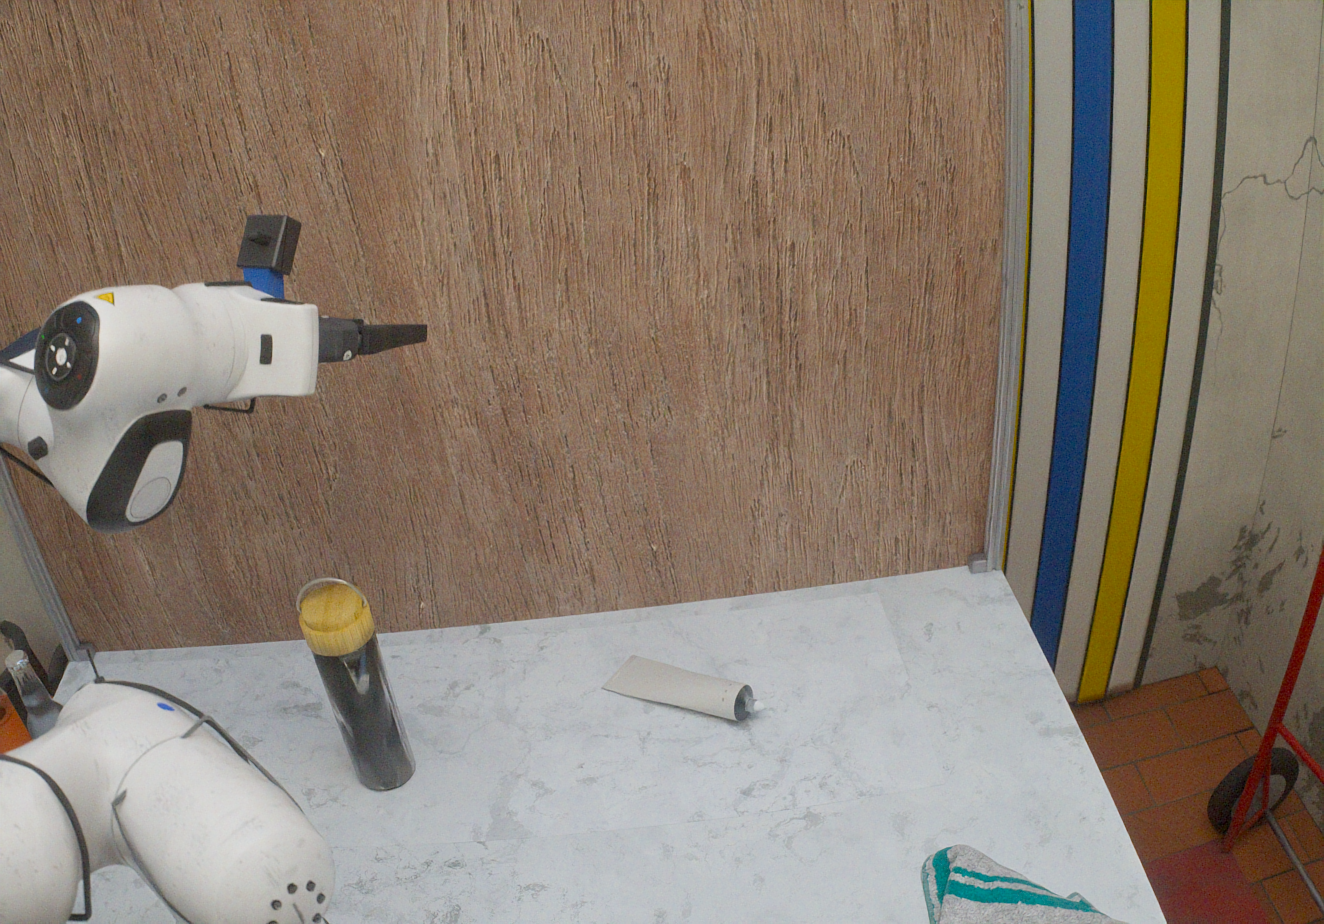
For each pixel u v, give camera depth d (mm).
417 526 1264
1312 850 1705
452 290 1127
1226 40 1498
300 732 1190
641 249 1122
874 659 1226
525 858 1023
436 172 1064
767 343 1184
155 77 983
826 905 945
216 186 1047
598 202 1094
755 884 975
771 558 1323
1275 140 1594
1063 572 1937
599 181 1083
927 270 1155
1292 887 1647
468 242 1103
